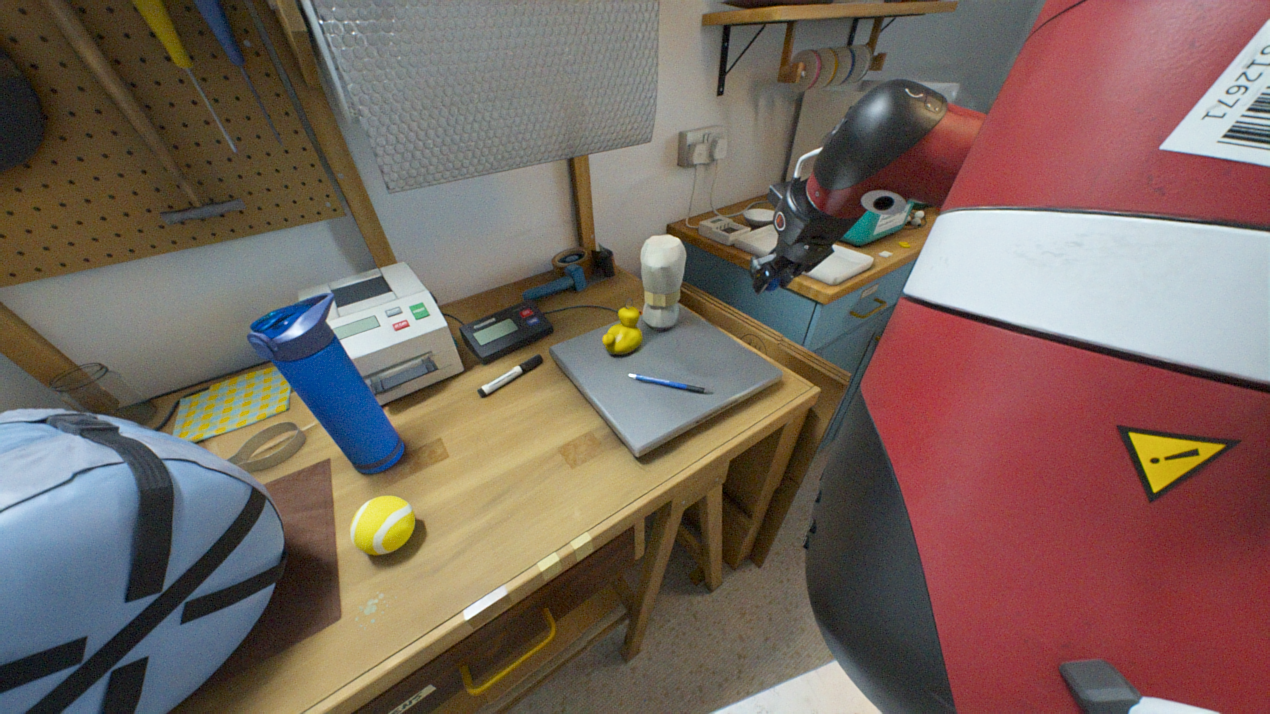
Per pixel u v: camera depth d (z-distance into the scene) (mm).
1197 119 88
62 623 272
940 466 130
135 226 610
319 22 406
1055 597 113
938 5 1060
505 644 516
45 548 264
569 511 522
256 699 384
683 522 1443
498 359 778
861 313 1057
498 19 485
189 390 748
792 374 707
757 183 1371
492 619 467
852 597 157
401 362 678
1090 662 108
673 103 1039
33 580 259
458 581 460
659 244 681
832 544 168
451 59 493
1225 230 87
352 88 469
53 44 494
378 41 429
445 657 448
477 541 496
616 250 1185
